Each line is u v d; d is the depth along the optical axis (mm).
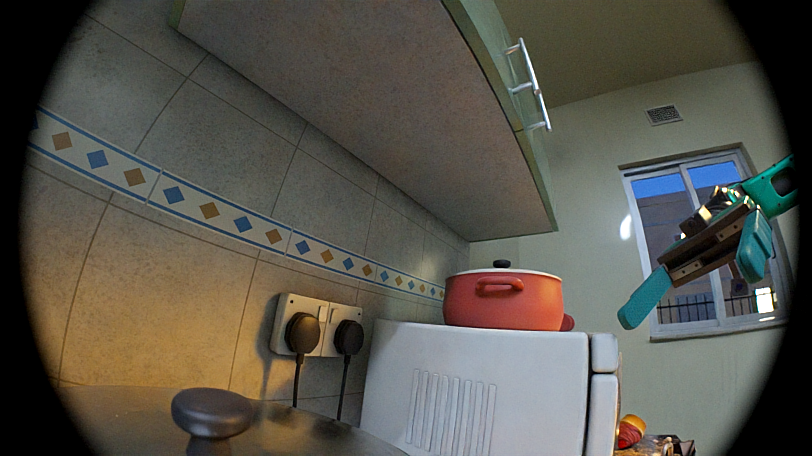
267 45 273
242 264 301
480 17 289
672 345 858
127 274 187
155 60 214
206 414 67
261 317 309
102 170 172
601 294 1191
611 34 1133
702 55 961
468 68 291
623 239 1208
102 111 168
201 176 269
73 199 145
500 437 226
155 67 215
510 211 643
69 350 121
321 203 422
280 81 332
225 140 298
